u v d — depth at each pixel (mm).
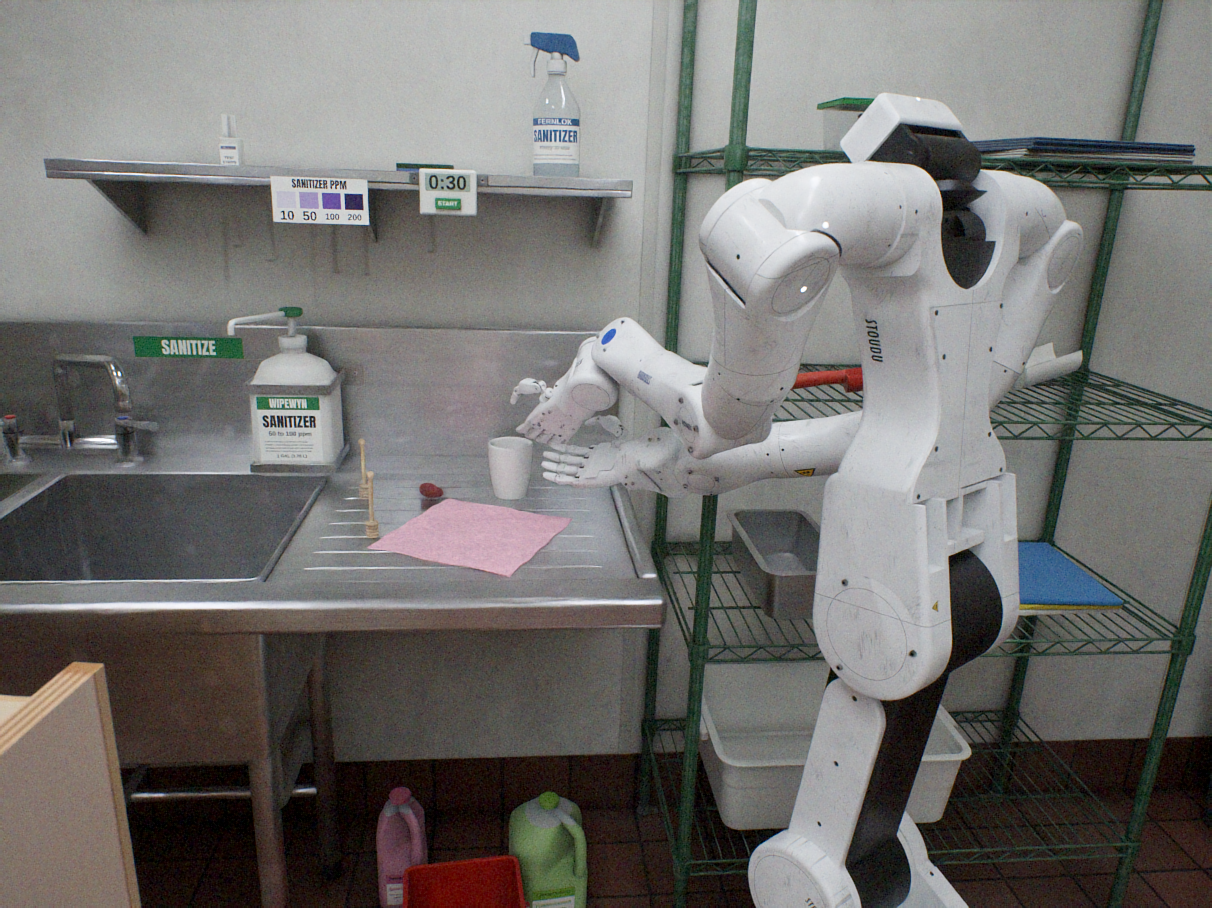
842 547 982
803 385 1561
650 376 1152
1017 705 2117
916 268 860
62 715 486
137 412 1710
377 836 1756
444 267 1707
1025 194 967
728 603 1990
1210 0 1692
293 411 1588
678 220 1695
